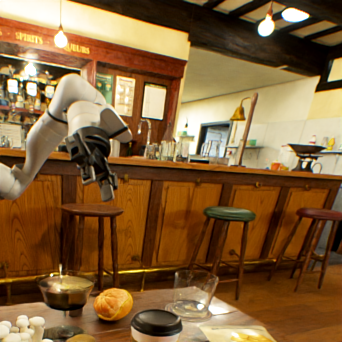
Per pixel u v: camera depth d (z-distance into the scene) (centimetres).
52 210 208.3
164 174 227.6
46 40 306.1
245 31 394.0
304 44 434.1
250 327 57.6
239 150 247.8
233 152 630.1
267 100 550.0
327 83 459.4
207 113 679.8
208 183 247.8
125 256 246.8
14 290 222.9
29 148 77.7
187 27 366.4
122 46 329.9
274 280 296.1
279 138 538.6
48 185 200.2
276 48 420.6
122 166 212.8
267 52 418.2
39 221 208.3
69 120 64.7
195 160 234.8
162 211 242.9
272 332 61.0
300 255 291.3
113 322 60.4
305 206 300.4
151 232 245.6
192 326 61.0
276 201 284.7
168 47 370.6
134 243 244.6
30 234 209.8
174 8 352.5
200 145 717.8
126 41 351.1
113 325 59.3
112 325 59.3
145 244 248.4
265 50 415.9
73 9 320.1
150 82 378.9
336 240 432.0
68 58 330.1
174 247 261.6
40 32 300.5
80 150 54.1
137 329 40.9
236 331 54.2
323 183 295.2
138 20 346.3
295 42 427.4
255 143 563.2
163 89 387.0
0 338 38.4
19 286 223.0
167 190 235.6
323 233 433.8
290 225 304.2
